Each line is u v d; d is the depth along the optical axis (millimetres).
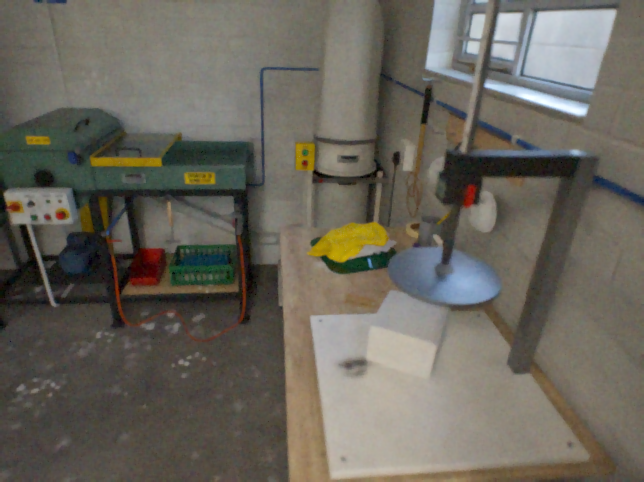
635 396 765
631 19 764
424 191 1825
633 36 760
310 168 2254
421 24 1836
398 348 948
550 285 871
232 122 2732
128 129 2691
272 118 2744
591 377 872
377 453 782
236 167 2166
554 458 787
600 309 845
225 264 2618
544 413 877
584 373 891
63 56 2480
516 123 1129
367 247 1424
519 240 1122
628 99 772
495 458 781
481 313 1178
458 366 991
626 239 781
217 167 2157
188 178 2167
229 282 2571
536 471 780
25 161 2050
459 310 1218
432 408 879
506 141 1156
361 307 1216
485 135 1258
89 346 2348
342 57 2110
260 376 2191
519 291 1125
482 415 867
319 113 2265
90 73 2532
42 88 2543
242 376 2187
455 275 833
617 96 797
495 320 1182
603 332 838
